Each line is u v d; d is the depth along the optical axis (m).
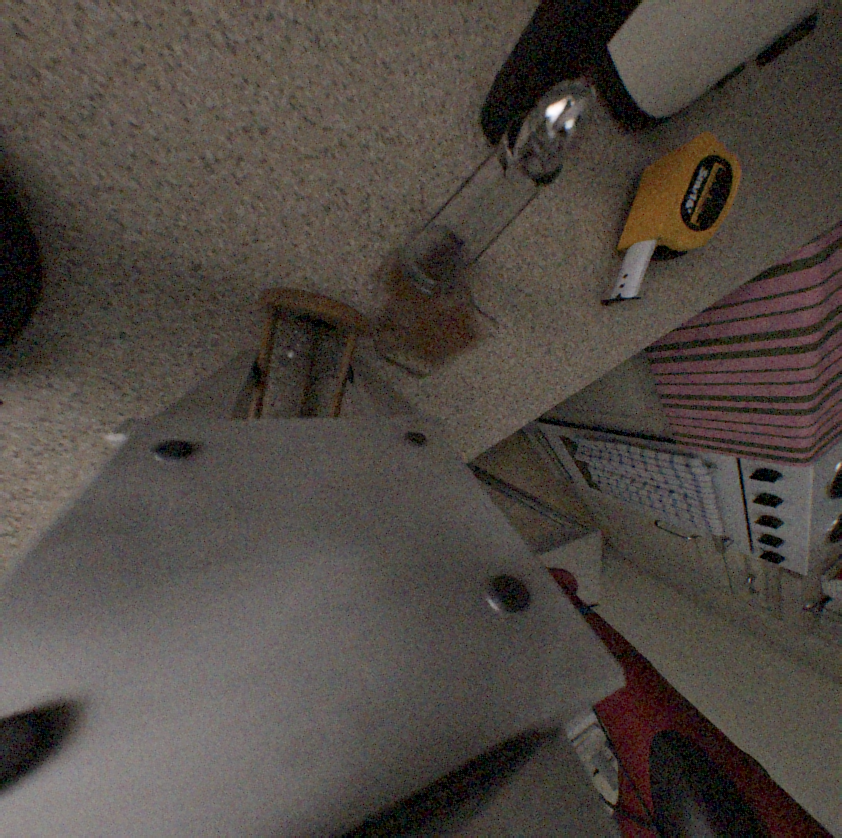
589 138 0.190
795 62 0.227
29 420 0.139
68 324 0.133
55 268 0.127
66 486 0.152
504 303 0.206
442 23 0.146
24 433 0.140
